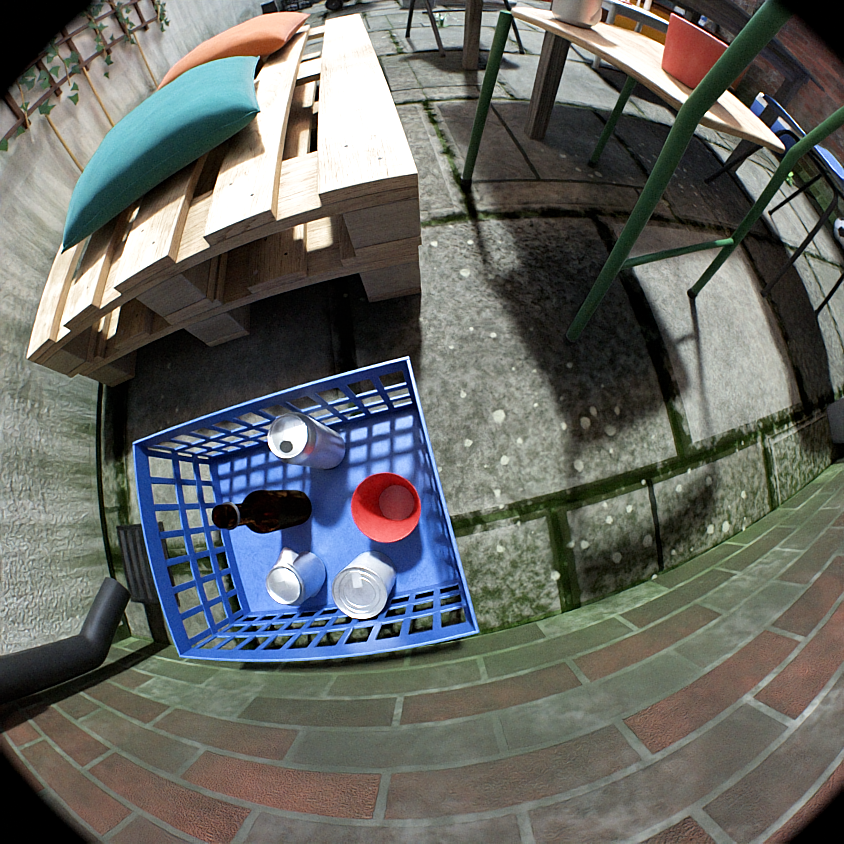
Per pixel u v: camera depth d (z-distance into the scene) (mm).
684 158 736
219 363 587
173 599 327
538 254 628
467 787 173
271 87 395
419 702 330
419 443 556
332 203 344
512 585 520
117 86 292
